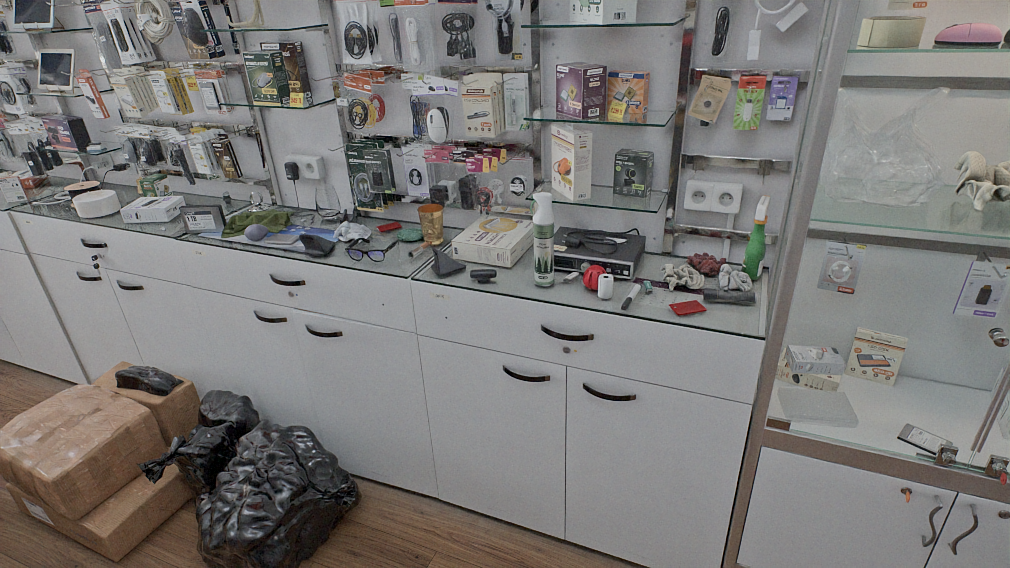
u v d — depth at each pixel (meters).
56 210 2.477
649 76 1.605
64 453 2.035
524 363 1.728
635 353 1.557
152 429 2.216
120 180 2.791
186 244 2.115
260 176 2.414
